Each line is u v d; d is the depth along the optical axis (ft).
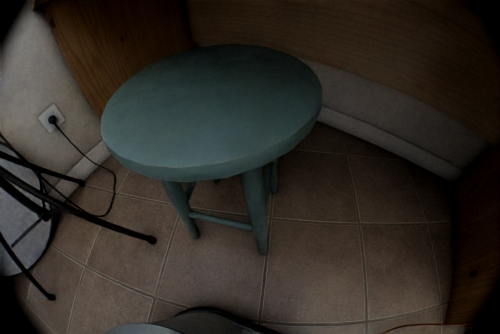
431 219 1.729
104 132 0.563
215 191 2.113
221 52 0.966
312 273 1.528
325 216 1.884
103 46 1.692
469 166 1.706
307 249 1.676
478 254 1.007
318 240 1.726
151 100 0.667
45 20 0.953
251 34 2.266
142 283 1.448
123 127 0.569
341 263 1.563
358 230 1.758
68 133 1.813
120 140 0.527
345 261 1.571
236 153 0.483
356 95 2.243
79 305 1.181
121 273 1.485
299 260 1.613
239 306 1.366
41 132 1.462
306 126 0.569
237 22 2.223
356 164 2.312
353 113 2.451
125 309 1.263
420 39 1.233
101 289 1.346
